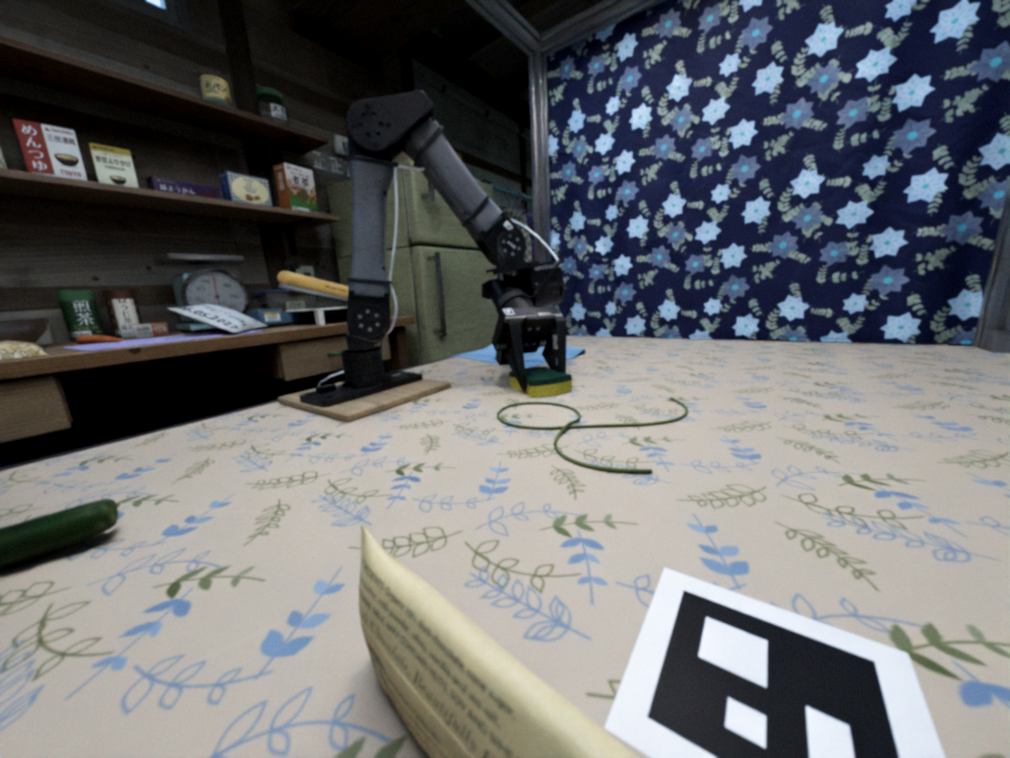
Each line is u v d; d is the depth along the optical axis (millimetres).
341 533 256
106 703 153
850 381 543
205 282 1222
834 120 788
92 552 250
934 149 716
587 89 1053
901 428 373
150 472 370
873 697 139
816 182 825
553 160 1158
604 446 370
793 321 899
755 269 921
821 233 835
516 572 211
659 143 984
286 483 331
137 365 1270
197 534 264
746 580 196
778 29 809
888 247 782
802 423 399
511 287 629
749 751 125
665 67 943
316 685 155
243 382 1592
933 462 304
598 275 1154
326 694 151
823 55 780
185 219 1390
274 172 1538
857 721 132
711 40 875
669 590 193
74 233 1172
